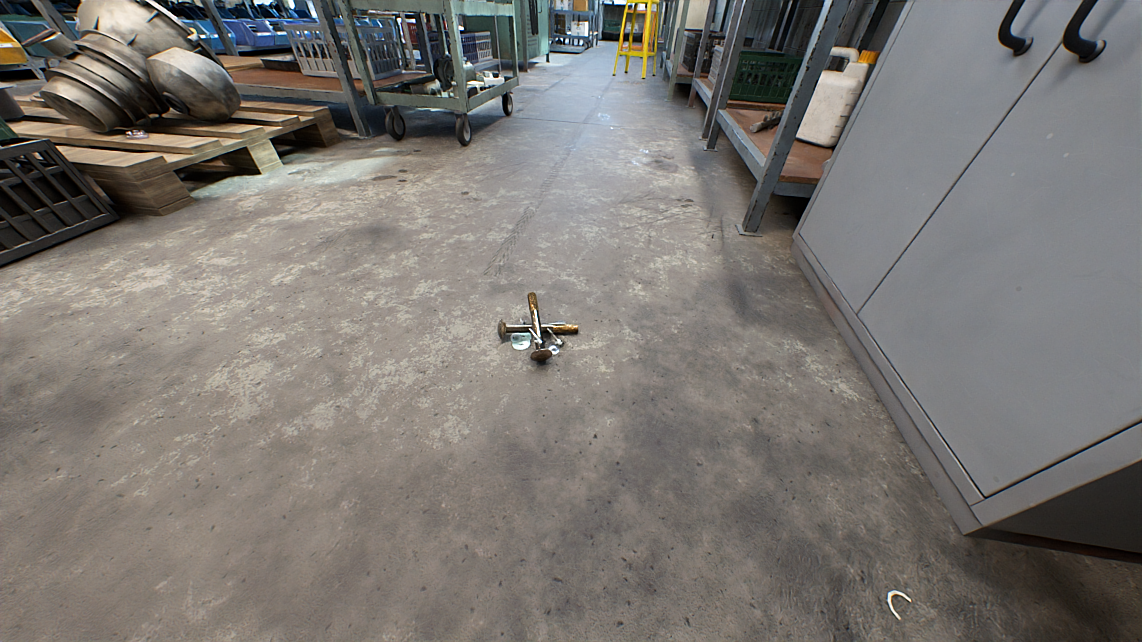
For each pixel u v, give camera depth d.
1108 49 0.369
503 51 3.635
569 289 0.828
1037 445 0.386
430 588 0.392
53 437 0.504
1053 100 0.412
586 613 0.382
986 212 0.472
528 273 0.871
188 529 0.425
